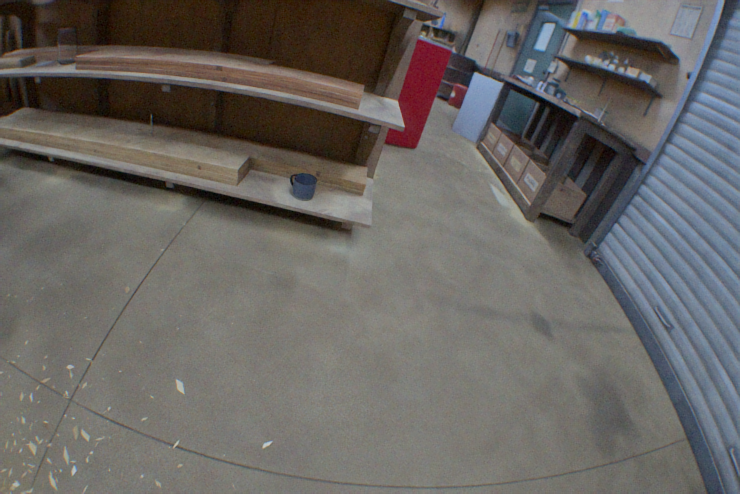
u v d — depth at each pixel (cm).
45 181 105.6
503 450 75.7
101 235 95.6
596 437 82.5
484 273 143.2
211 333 83.2
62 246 84.7
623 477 69.3
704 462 67.7
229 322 88.1
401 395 84.7
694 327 101.5
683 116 121.7
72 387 54.5
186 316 84.5
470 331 111.6
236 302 94.5
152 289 87.2
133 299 81.8
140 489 45.0
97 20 96.5
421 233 155.2
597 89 210.5
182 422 61.1
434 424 79.3
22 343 54.5
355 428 73.7
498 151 274.3
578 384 101.4
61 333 63.2
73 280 77.3
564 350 115.1
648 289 138.0
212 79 90.5
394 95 134.2
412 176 208.2
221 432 62.8
